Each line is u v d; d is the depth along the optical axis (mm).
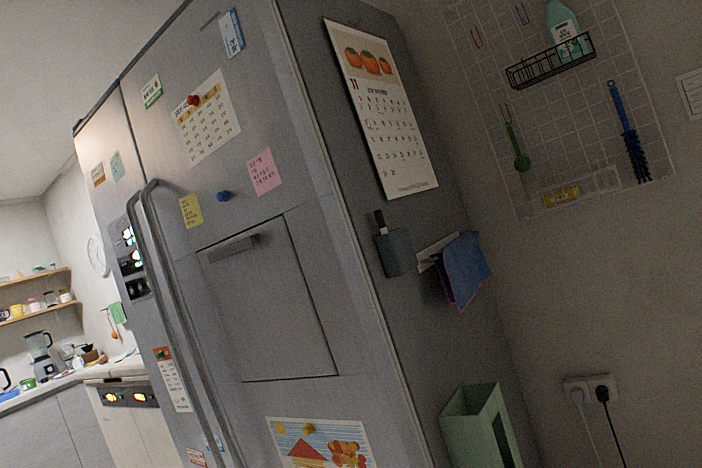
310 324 861
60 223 3328
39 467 2524
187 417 1233
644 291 1143
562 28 1052
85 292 3276
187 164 994
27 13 1464
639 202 1113
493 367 1215
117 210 1232
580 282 1242
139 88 1059
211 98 907
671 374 1134
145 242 1169
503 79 1261
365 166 953
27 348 3112
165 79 990
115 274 1316
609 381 1200
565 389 1280
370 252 878
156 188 1089
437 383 947
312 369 883
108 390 1791
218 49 870
